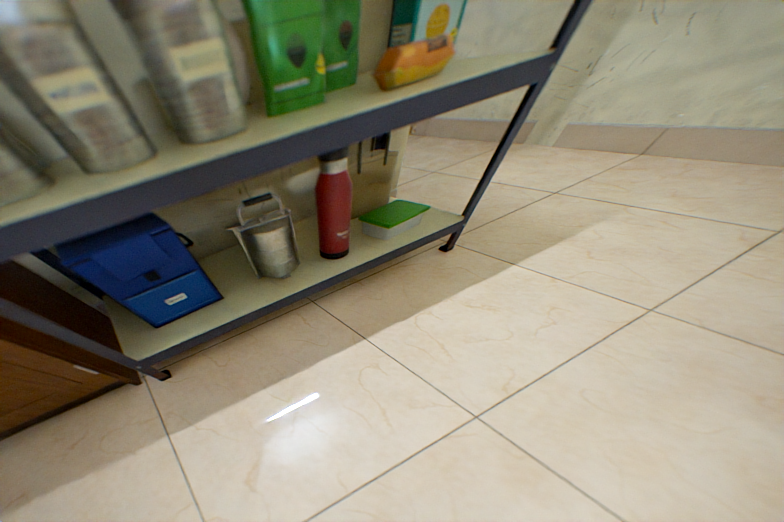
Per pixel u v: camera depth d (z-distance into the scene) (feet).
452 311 2.161
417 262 2.650
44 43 0.778
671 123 3.068
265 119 1.351
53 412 2.064
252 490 1.522
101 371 1.787
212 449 1.719
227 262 2.473
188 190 1.066
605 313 1.921
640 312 1.881
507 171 3.645
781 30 2.346
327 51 1.427
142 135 1.090
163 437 1.831
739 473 1.240
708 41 2.611
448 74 1.366
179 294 1.830
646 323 1.818
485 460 1.437
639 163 3.227
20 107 1.372
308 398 1.851
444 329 2.055
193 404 1.969
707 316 1.780
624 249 2.313
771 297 1.797
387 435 1.603
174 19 0.856
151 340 1.922
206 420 1.864
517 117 1.661
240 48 1.224
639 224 2.497
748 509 1.158
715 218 2.387
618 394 1.549
